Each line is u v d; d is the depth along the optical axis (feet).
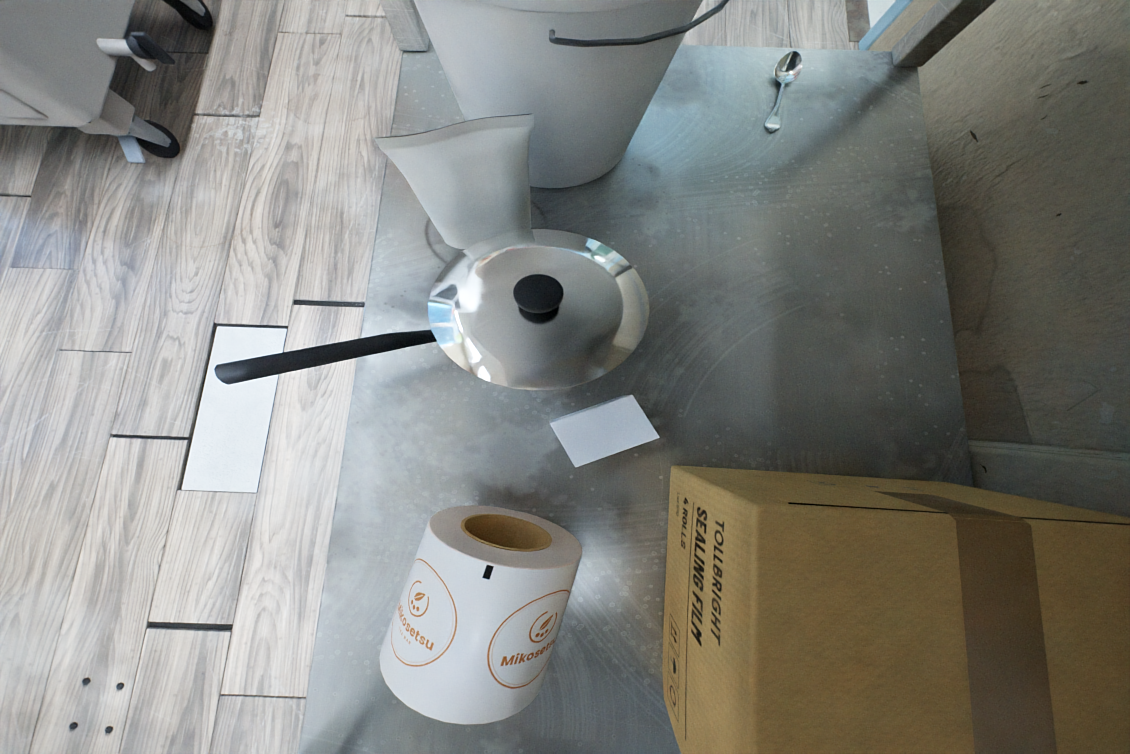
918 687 0.733
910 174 1.514
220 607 1.882
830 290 1.426
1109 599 0.762
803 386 1.362
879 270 1.441
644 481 1.302
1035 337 1.504
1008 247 1.610
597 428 1.187
